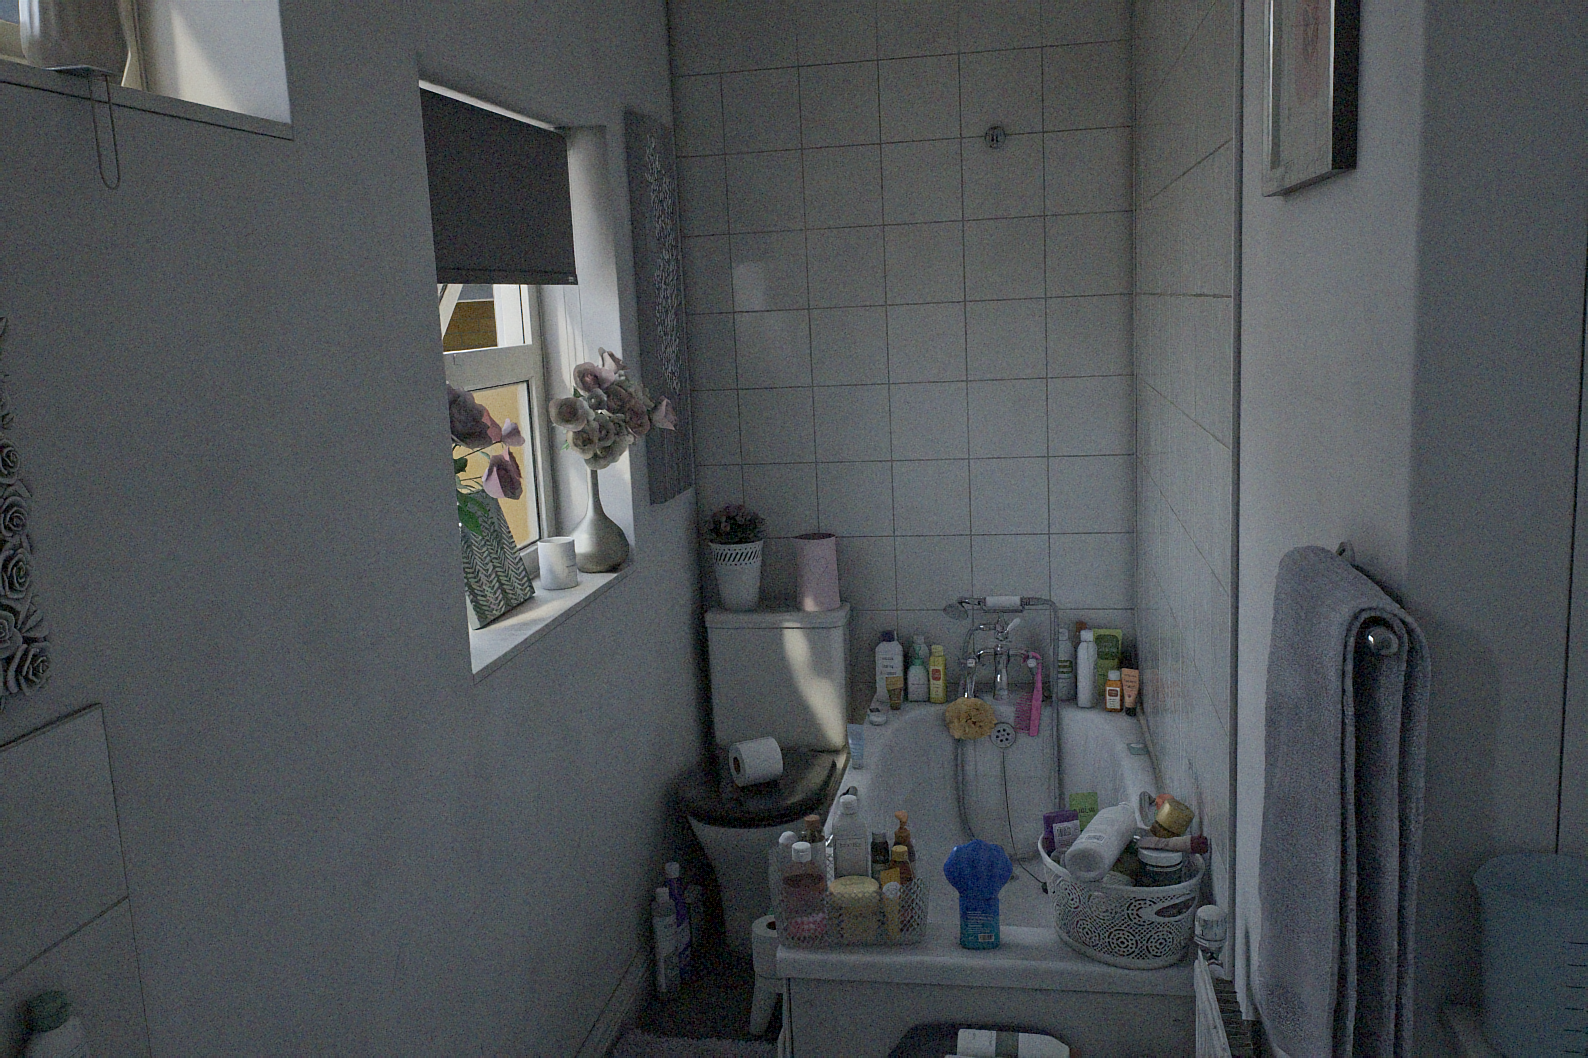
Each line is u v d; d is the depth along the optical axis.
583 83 2.773
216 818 1.492
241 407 1.552
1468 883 1.022
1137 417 3.355
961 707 3.367
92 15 1.376
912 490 3.536
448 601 2.092
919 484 3.530
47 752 1.228
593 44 2.842
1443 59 0.926
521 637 2.411
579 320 3.012
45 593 1.240
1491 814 1.010
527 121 2.810
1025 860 3.412
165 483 1.414
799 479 3.585
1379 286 1.050
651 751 3.181
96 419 1.311
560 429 3.066
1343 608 0.947
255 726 1.569
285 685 1.634
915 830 3.386
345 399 1.788
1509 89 0.922
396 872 1.908
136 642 1.364
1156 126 2.736
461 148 2.370
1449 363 0.959
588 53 2.808
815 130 3.417
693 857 3.548
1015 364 3.431
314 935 1.689
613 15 2.983
